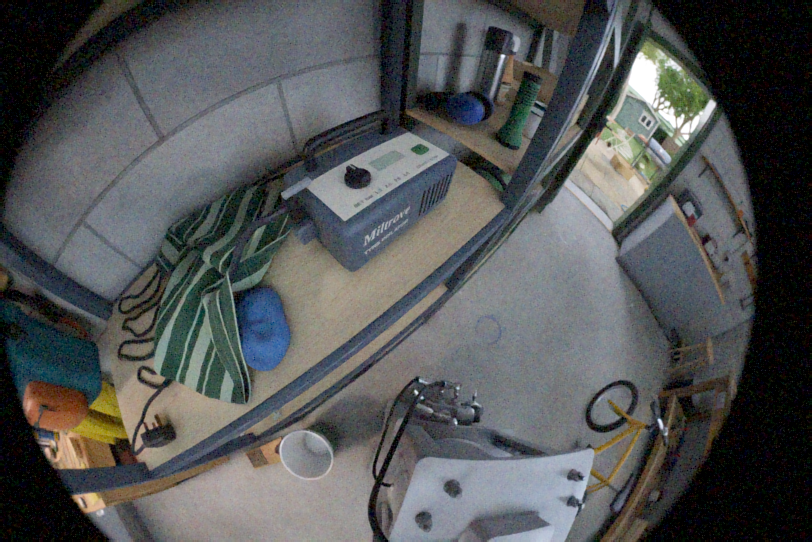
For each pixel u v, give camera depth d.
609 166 2.404
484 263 1.268
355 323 0.271
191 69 0.163
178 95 0.178
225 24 0.140
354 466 0.833
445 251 0.321
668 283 0.846
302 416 0.876
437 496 0.220
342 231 0.218
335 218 0.223
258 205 0.346
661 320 0.972
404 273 0.304
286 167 0.420
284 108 0.328
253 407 0.215
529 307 1.229
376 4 0.230
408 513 0.206
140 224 0.257
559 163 0.812
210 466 0.616
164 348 0.217
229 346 0.217
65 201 0.098
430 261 0.313
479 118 0.400
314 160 0.250
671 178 0.661
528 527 0.133
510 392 0.991
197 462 0.242
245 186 0.396
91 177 0.129
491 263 1.383
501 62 0.351
